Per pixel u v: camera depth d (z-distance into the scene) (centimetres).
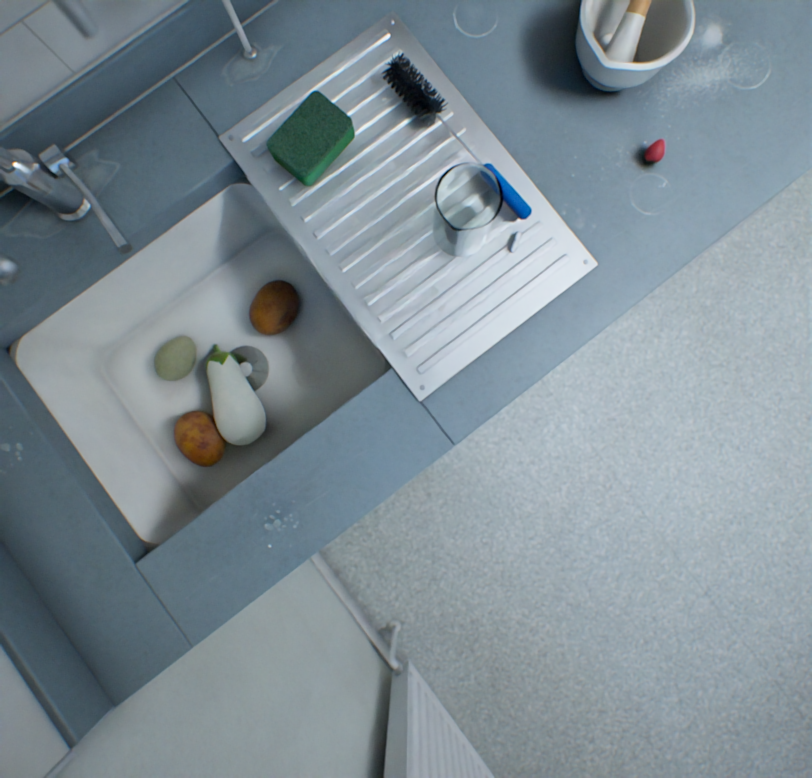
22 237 58.6
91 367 75.9
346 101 59.3
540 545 144.0
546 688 141.1
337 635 119.8
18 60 49.0
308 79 59.5
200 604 55.5
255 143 58.9
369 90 59.1
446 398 57.2
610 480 145.3
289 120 55.4
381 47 59.8
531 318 57.9
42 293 58.1
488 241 57.8
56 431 59.5
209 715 68.0
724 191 59.0
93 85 54.9
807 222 151.0
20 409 57.1
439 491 145.2
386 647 140.2
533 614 142.6
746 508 144.7
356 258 57.5
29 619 52.7
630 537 144.1
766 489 145.1
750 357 148.0
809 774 139.4
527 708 140.7
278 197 58.4
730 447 146.0
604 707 140.7
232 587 55.7
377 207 58.3
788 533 144.2
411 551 143.9
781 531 144.2
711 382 147.4
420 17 60.6
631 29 53.9
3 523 56.2
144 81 58.4
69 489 56.5
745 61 60.2
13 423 57.0
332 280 57.7
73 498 56.4
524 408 146.9
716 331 148.5
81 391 69.8
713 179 59.1
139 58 55.7
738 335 148.4
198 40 58.5
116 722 55.7
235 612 55.5
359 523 144.5
